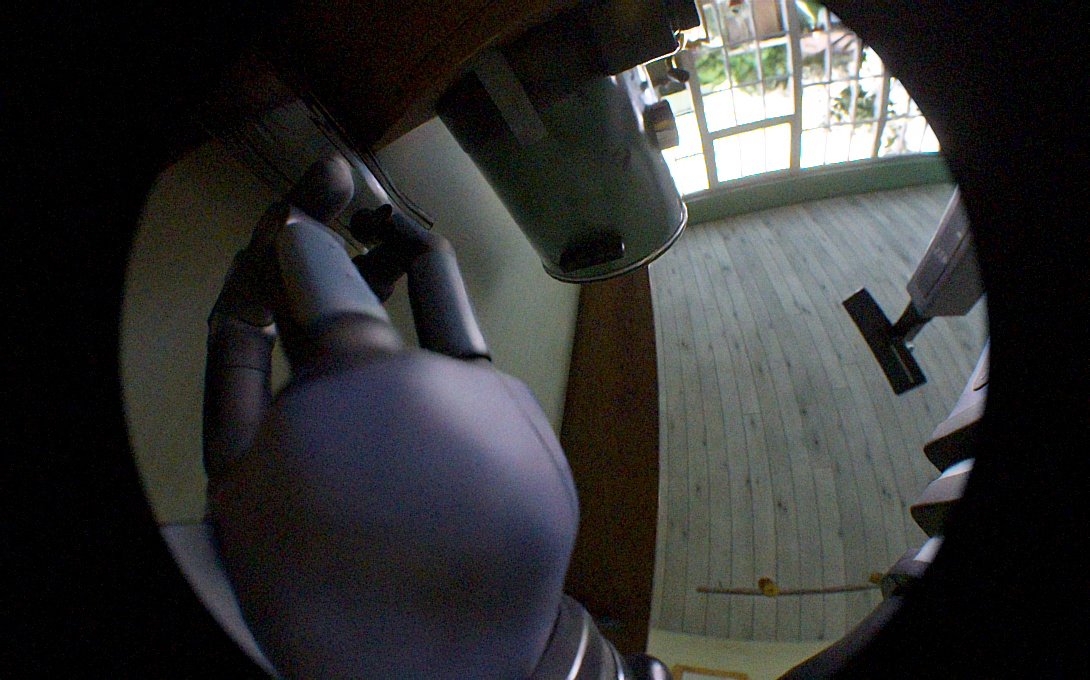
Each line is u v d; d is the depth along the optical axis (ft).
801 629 1.880
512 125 0.558
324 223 0.206
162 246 0.259
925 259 0.815
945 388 2.138
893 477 2.189
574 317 2.121
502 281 1.342
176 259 0.287
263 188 0.444
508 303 1.364
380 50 0.340
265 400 0.177
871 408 2.803
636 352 1.715
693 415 4.364
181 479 0.259
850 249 4.148
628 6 0.322
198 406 0.317
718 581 2.787
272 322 0.204
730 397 4.190
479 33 0.327
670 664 1.844
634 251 0.879
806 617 1.938
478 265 1.192
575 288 2.235
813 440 3.125
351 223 0.326
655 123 0.619
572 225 0.811
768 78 3.543
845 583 1.906
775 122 4.232
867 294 1.355
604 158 0.637
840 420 3.019
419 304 0.238
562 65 0.452
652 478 1.248
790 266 4.793
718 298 5.349
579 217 0.780
